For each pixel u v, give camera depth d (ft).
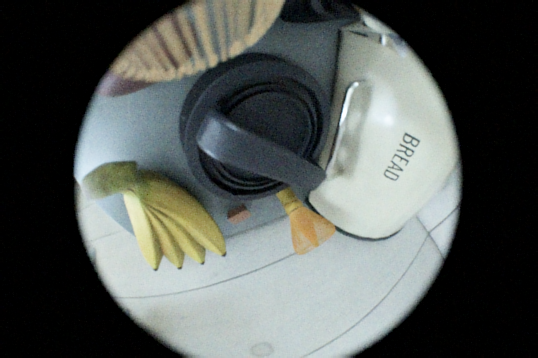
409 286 0.567
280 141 0.448
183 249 0.534
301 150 0.493
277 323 0.583
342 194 0.664
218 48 0.266
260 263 0.853
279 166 0.308
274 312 0.632
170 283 0.708
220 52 0.276
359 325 0.496
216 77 0.311
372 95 0.345
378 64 0.269
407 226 0.911
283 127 0.416
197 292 0.692
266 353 0.443
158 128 0.336
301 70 0.280
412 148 0.332
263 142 0.255
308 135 0.449
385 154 0.415
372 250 0.836
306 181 0.392
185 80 0.289
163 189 0.350
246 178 0.488
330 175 0.569
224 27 0.229
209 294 0.693
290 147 0.482
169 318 0.530
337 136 0.410
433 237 0.749
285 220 1.066
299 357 0.410
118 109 0.234
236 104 0.302
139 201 0.283
